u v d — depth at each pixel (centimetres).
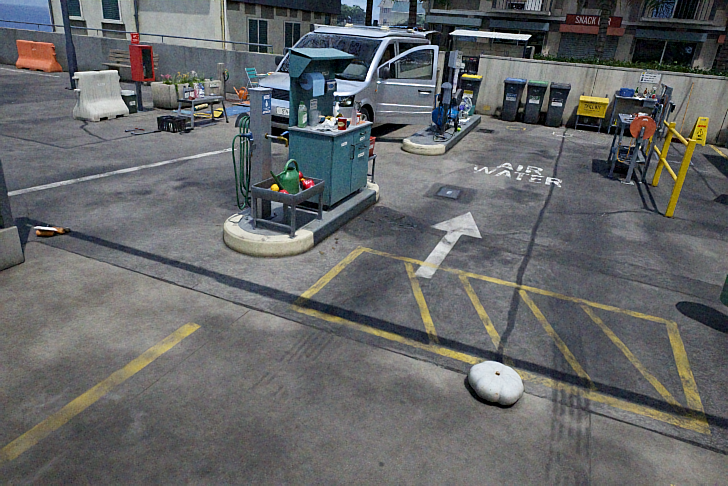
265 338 314.6
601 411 274.6
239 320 331.3
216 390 267.1
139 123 902.2
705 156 1014.8
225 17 1609.9
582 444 250.4
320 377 283.4
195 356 292.6
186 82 1090.5
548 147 978.1
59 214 478.3
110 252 411.0
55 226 439.6
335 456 231.8
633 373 309.4
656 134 743.3
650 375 308.8
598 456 243.8
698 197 712.0
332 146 470.4
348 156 506.6
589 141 1078.1
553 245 497.5
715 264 483.9
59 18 1969.2
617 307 387.7
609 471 235.6
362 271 413.0
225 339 310.4
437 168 756.3
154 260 403.5
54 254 399.9
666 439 258.0
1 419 237.5
